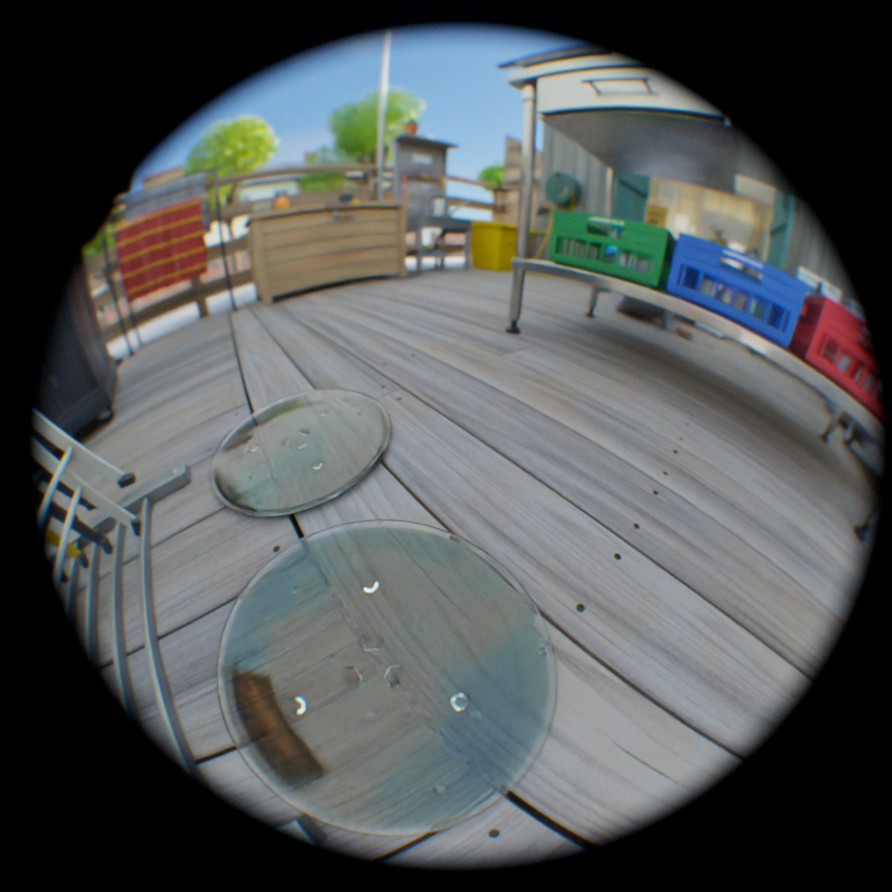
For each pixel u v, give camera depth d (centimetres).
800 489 35.5
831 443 52.3
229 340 92.0
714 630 20.1
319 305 126.3
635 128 33.7
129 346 99.1
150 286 94.2
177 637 17.2
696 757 10.0
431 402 53.1
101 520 22.4
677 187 273.1
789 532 28.0
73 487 15.1
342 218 140.7
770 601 20.5
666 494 36.4
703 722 12.7
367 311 109.4
